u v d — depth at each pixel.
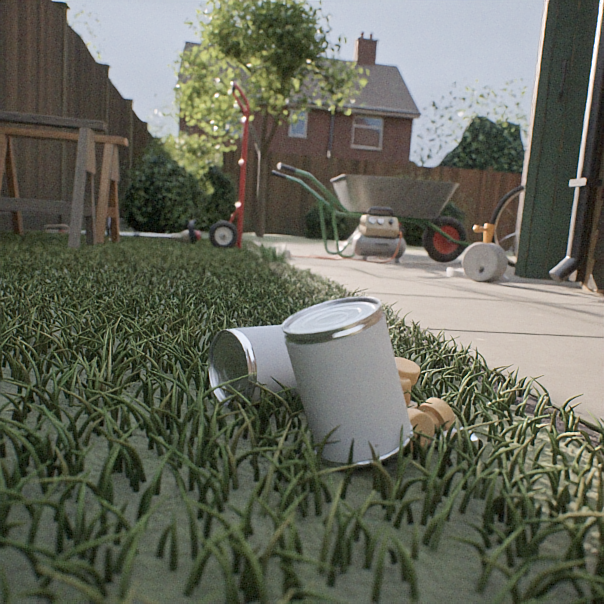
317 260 3.491
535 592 0.284
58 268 1.736
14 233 3.426
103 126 2.701
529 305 1.754
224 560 0.271
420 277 2.644
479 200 13.110
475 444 0.502
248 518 0.321
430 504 0.375
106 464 0.378
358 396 0.415
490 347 1.000
